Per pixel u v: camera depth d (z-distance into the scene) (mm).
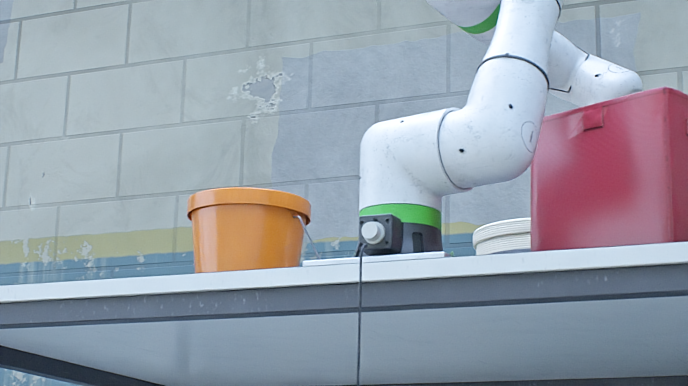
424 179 2195
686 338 2568
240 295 2207
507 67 2186
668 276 1938
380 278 2104
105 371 3259
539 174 2308
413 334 2601
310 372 3175
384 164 2220
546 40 2259
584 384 3151
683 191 2141
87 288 2317
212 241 2801
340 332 2601
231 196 2788
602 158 2217
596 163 2224
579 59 2755
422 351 2809
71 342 2828
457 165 2157
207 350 2880
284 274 2173
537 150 2321
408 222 2190
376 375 3195
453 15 2505
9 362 2922
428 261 2080
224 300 2216
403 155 2201
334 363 3017
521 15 2264
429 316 2405
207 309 2225
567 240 2238
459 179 2176
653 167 2144
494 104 2145
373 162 2233
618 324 2436
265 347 2815
